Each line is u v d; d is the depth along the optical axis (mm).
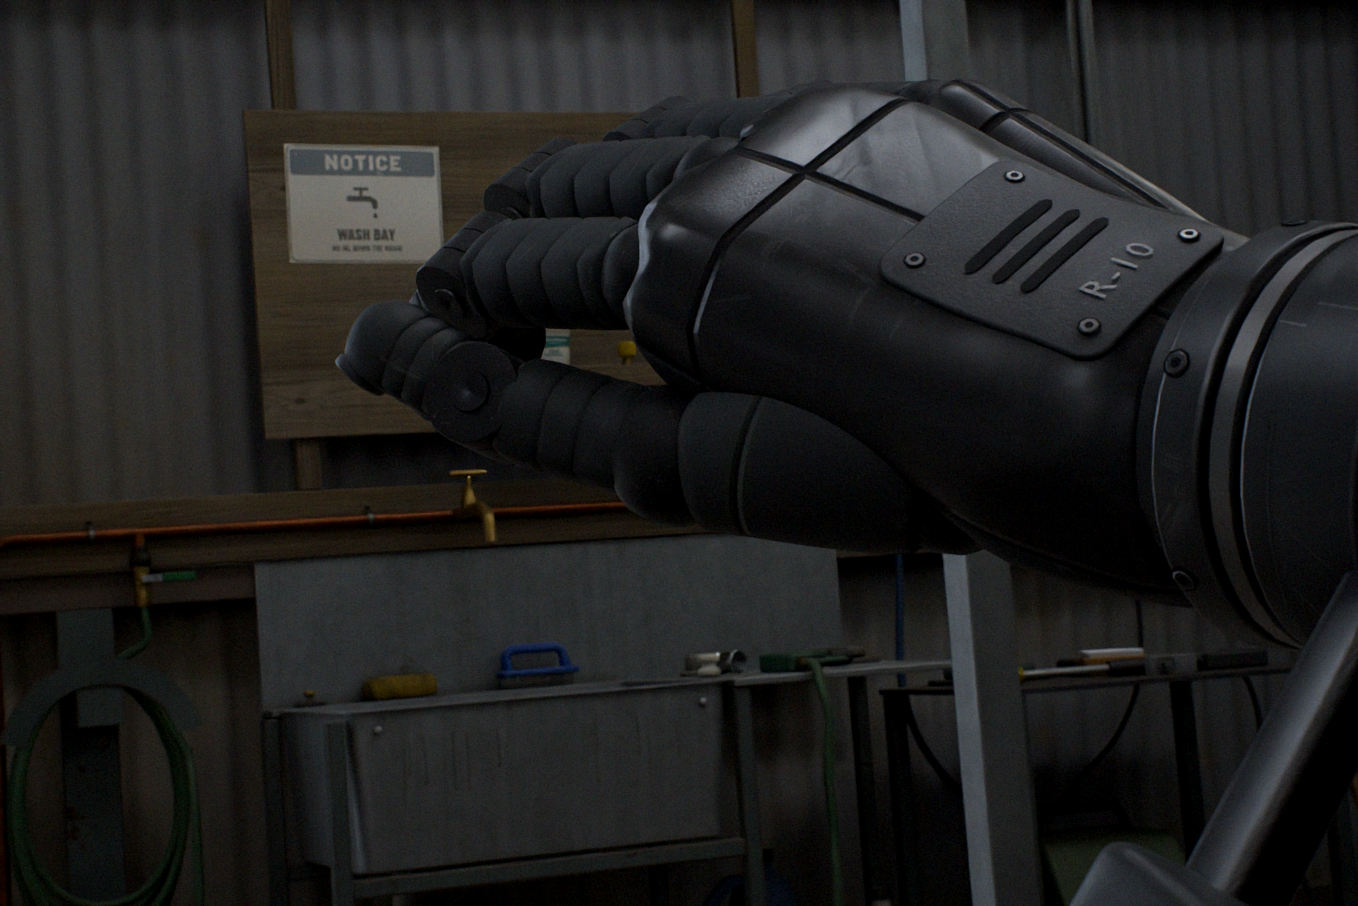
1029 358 366
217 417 4993
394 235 4998
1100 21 5780
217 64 5047
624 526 5126
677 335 397
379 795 4319
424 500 4984
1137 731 5641
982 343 371
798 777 5361
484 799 4384
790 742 5355
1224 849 293
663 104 465
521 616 5043
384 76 5170
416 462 5129
